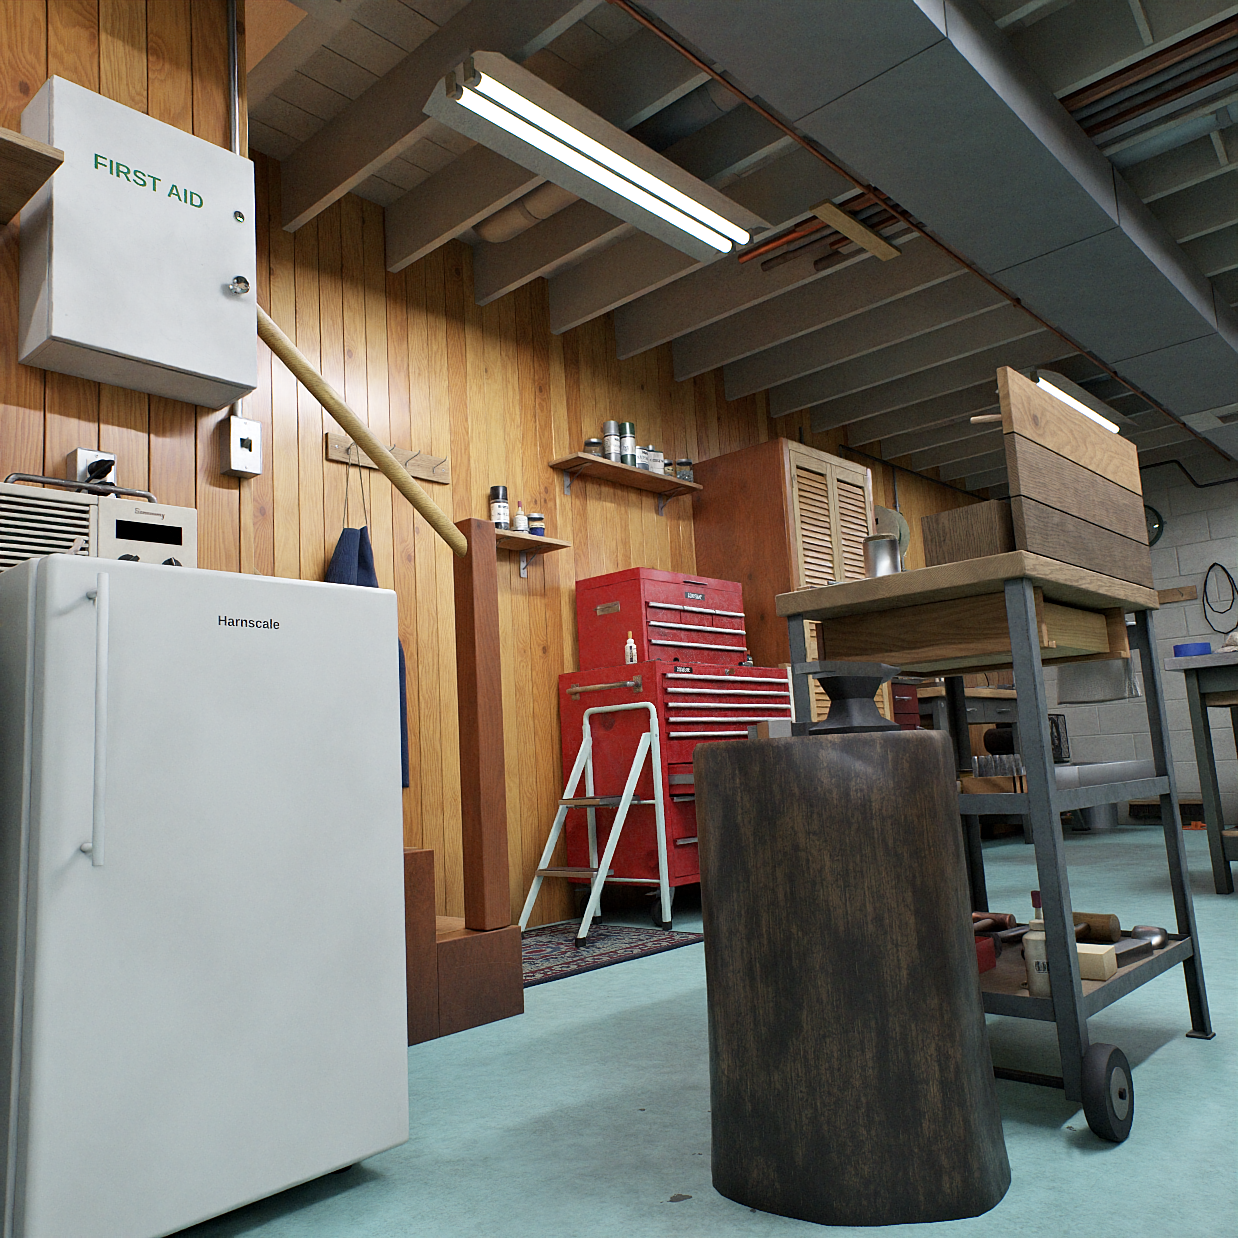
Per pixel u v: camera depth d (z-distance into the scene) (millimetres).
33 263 1764
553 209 3397
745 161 3133
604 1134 1586
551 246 3683
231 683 1371
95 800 1189
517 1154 1524
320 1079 1389
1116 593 1889
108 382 1887
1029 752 1570
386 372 3597
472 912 2401
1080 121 3074
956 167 2850
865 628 1890
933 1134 1259
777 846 1332
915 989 1288
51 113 1747
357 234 3589
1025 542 1596
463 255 3950
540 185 3334
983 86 2516
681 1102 1714
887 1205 1241
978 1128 1284
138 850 1256
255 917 1352
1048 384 5013
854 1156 1252
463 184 3390
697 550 4770
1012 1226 1221
